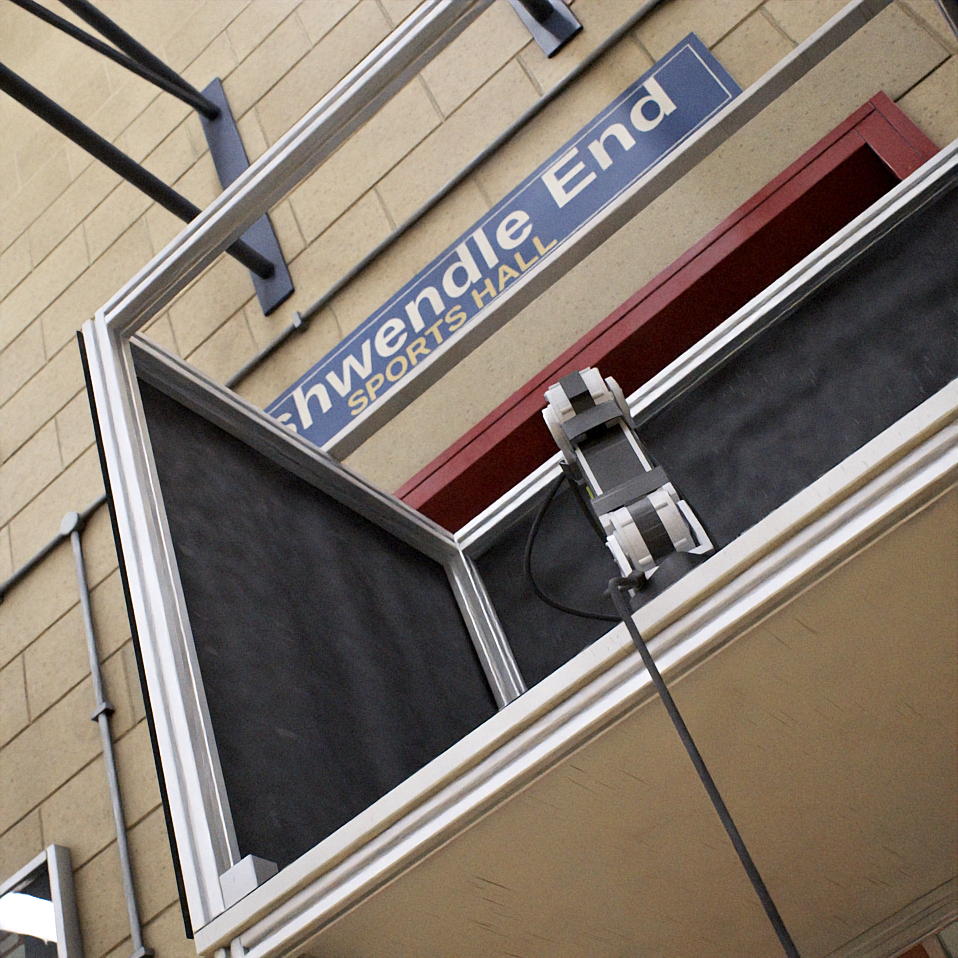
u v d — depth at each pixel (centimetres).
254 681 164.2
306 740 164.3
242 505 190.7
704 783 96.5
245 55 404.8
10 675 347.0
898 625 120.6
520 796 115.4
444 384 292.3
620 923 145.5
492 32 334.0
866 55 258.1
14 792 325.9
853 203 257.0
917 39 252.2
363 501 219.8
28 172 463.5
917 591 117.7
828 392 208.5
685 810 132.5
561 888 136.2
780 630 115.7
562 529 229.2
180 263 178.4
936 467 101.9
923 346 202.0
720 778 130.2
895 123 245.2
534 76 316.9
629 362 268.6
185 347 359.9
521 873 131.7
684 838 136.4
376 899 120.2
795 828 142.1
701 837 137.4
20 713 337.5
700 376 221.4
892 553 112.6
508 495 232.3
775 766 131.7
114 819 296.1
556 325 279.0
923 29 252.5
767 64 272.9
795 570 105.4
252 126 385.4
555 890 136.1
